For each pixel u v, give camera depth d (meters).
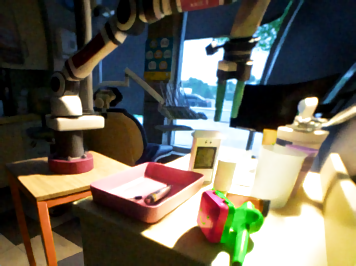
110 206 0.441
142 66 3.115
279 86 1.382
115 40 0.565
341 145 0.755
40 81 2.446
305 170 0.495
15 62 2.033
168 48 2.574
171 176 0.594
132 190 0.532
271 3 2.150
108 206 0.445
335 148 0.817
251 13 0.427
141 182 0.582
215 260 0.321
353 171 0.499
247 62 0.476
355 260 0.254
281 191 0.547
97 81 3.621
